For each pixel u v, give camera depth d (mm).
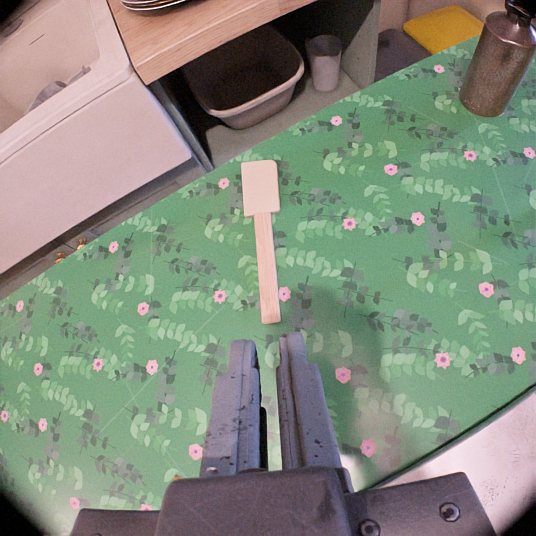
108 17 519
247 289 378
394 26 1303
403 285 344
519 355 296
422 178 381
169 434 339
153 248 423
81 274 434
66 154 512
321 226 386
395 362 320
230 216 416
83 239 765
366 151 409
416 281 342
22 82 725
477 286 327
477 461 262
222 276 390
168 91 665
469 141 385
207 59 888
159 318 388
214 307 378
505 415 269
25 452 362
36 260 747
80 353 393
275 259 383
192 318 379
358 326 339
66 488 337
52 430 366
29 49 669
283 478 51
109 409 361
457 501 59
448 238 351
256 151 443
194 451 328
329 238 379
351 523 59
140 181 647
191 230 421
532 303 309
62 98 459
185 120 726
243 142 841
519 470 249
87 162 547
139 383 365
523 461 251
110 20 513
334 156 415
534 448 253
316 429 93
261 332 357
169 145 603
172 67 473
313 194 403
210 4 463
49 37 673
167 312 388
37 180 524
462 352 309
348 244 372
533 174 354
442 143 391
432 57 442
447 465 266
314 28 875
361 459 296
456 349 312
